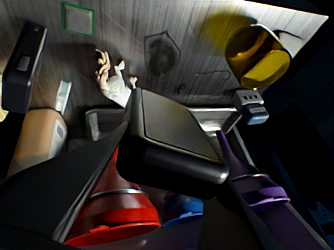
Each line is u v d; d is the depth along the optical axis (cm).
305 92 177.7
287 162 294.2
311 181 282.7
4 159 36.4
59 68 31.9
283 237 41.8
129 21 27.9
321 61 164.3
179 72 37.5
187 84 40.6
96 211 27.0
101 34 28.7
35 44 23.3
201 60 36.1
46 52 29.4
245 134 288.3
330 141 158.1
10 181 5.3
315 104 169.0
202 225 12.0
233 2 28.7
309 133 320.0
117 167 10.2
